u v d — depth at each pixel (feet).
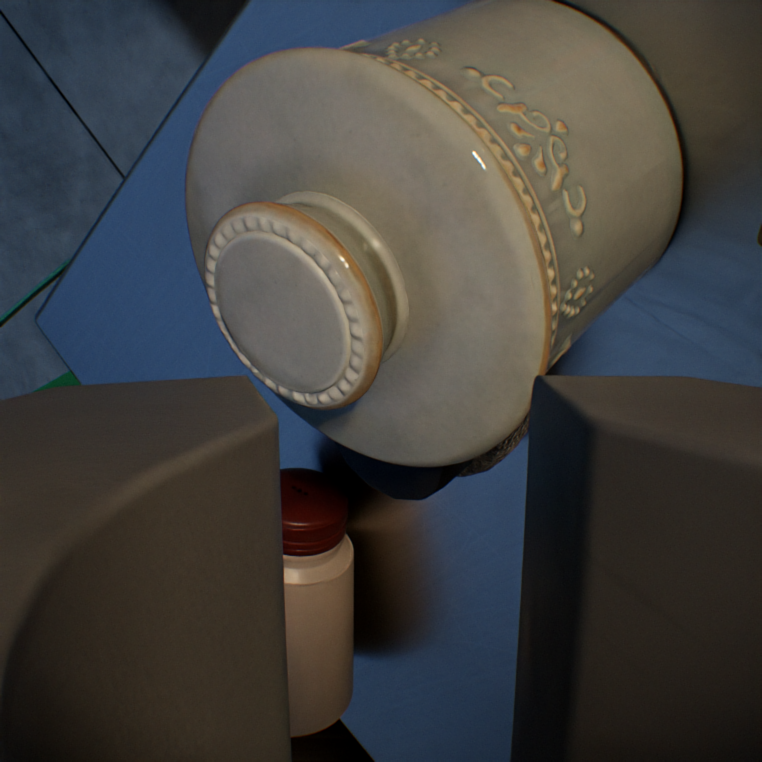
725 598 0.165
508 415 0.868
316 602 1.486
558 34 0.939
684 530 0.173
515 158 0.822
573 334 0.928
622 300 1.112
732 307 1.038
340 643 1.553
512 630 1.456
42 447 0.171
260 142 0.878
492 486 1.352
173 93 5.642
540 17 0.957
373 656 1.683
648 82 0.966
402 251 0.837
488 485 1.355
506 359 0.837
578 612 0.207
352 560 1.523
